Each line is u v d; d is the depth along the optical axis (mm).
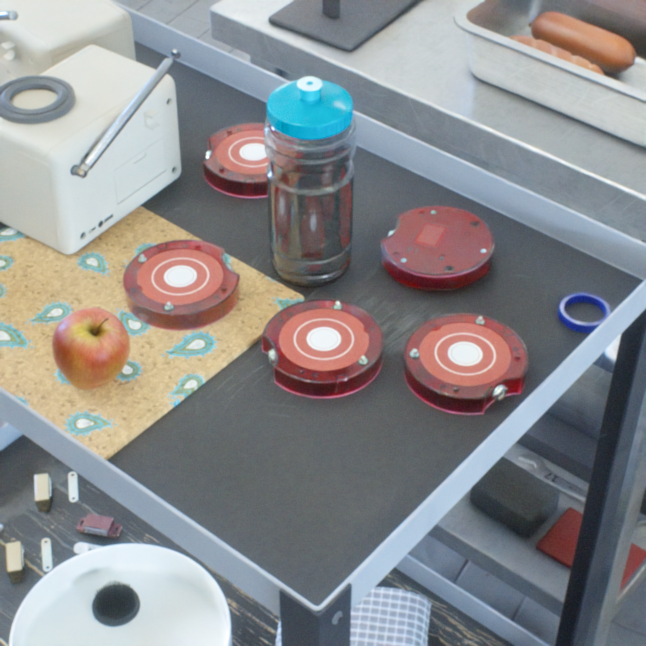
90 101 1146
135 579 1658
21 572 1663
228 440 1007
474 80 1332
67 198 1118
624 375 1233
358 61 1359
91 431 1008
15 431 1839
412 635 1525
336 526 946
